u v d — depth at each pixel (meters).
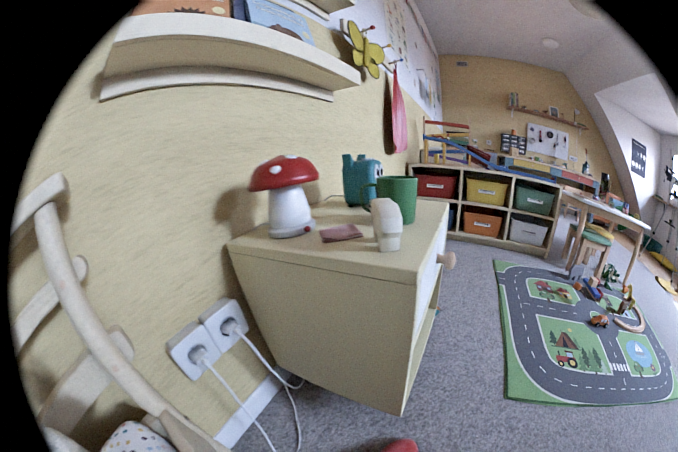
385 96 0.831
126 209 0.163
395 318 0.251
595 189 1.779
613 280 0.813
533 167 2.177
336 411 0.492
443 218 0.382
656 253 1.092
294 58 0.249
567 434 0.306
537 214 1.053
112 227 0.147
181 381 0.280
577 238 0.891
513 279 0.954
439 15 1.066
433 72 1.879
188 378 0.295
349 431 0.443
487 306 0.808
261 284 0.342
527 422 0.384
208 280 0.332
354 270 0.240
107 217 0.136
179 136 0.204
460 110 2.631
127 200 0.161
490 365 0.568
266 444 0.398
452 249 1.299
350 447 0.407
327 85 0.430
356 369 0.350
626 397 0.278
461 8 0.827
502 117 2.386
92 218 0.111
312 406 0.504
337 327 0.308
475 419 0.432
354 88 0.594
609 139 1.379
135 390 0.140
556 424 0.346
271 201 0.298
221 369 0.373
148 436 0.113
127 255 0.180
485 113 2.479
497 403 0.457
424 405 0.491
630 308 0.582
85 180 0.081
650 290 0.668
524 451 0.320
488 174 1.380
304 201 0.320
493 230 1.265
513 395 0.459
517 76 1.819
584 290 0.807
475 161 1.230
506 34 1.053
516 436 0.362
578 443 0.267
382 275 0.227
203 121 0.230
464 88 2.372
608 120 1.115
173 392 0.260
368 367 0.331
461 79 2.293
